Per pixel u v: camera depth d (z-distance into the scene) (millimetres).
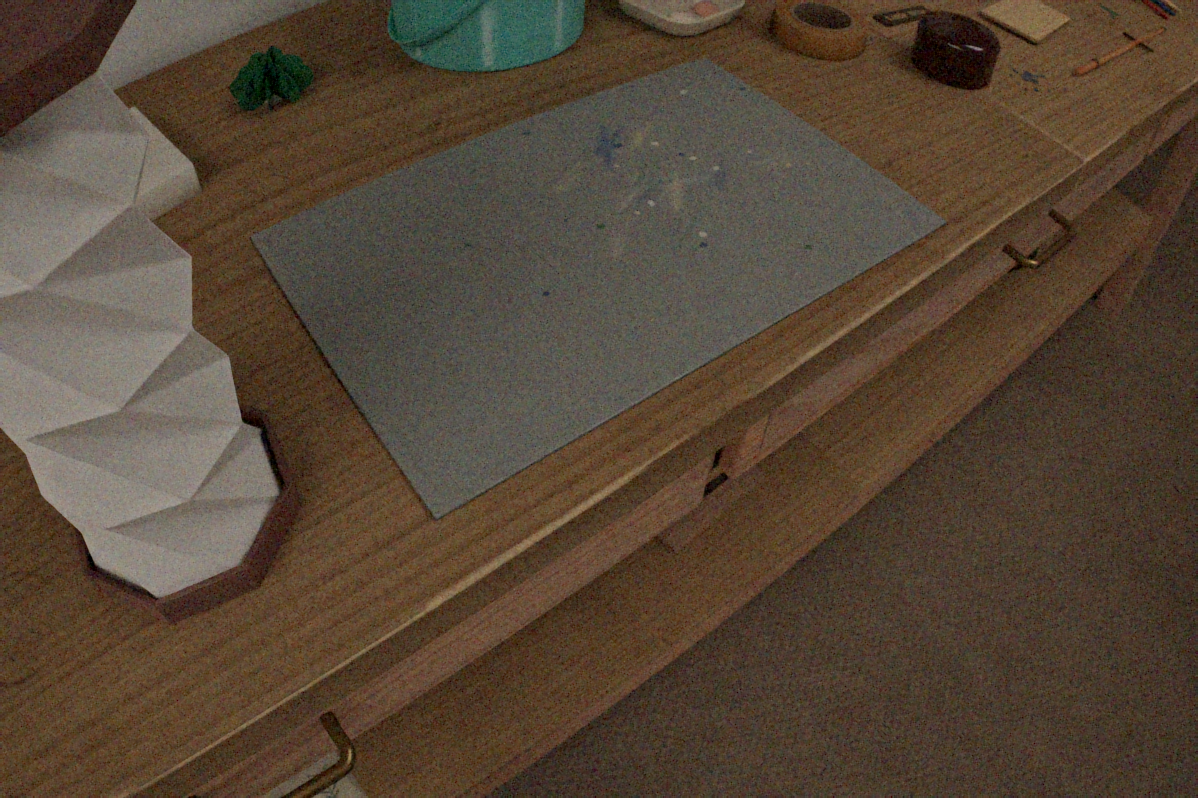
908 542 1443
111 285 260
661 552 1082
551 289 508
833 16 740
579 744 1210
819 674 1289
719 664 1298
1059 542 1446
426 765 896
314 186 571
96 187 228
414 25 649
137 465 305
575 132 612
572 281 513
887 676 1287
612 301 504
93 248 240
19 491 404
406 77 665
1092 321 1819
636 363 475
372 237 533
